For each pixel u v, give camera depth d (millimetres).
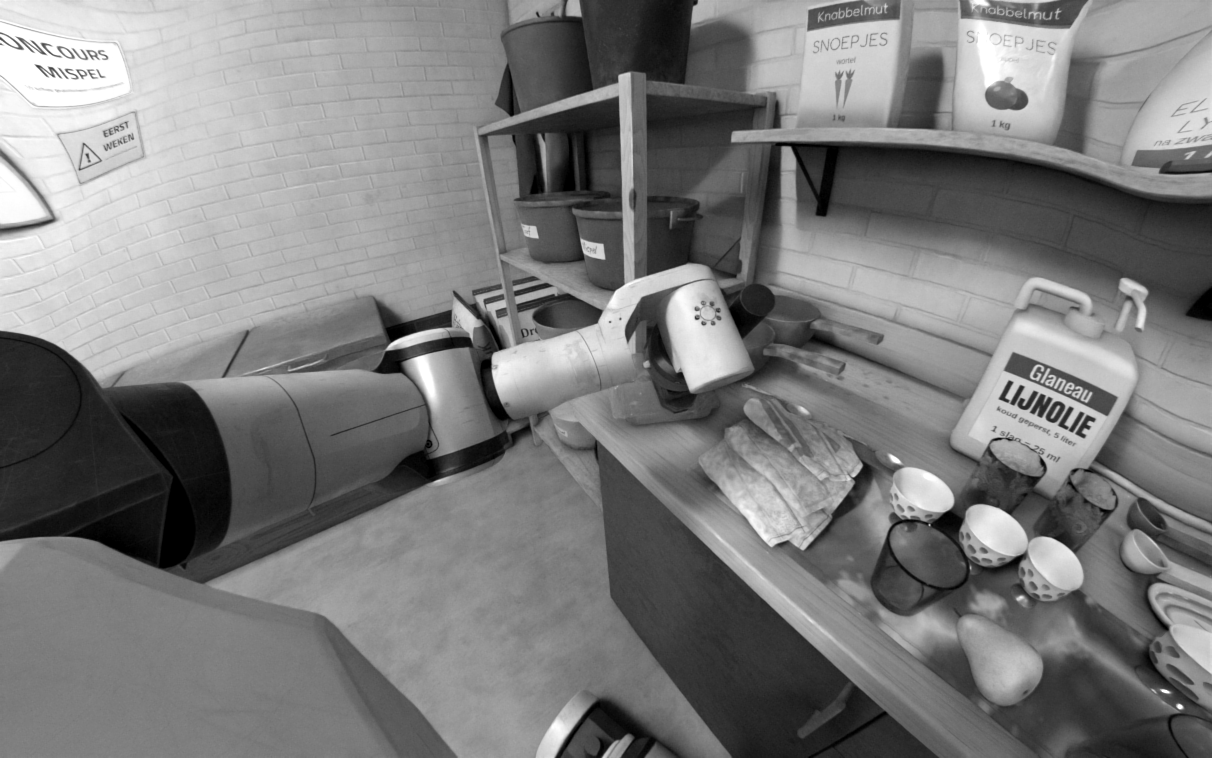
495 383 323
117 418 98
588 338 333
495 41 1523
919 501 420
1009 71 351
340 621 1131
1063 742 196
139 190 1005
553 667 1021
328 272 1537
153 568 60
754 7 705
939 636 310
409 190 1596
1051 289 389
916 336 678
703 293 335
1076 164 281
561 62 888
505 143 1749
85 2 678
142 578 50
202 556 1175
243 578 1244
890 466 510
